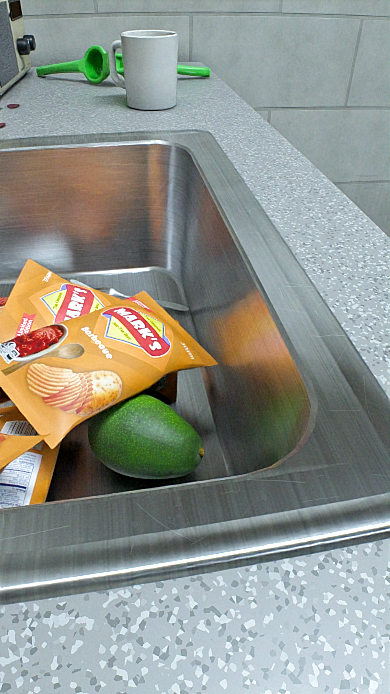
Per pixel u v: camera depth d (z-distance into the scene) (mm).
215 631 151
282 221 383
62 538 173
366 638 149
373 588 162
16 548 169
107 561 165
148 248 621
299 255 341
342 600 159
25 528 175
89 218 582
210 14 934
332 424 217
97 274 626
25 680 139
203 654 146
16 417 384
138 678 140
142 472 360
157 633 150
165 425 359
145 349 377
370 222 385
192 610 156
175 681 140
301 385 245
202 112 645
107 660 144
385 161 1229
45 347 346
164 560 165
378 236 366
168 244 610
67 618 153
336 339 261
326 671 142
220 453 408
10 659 143
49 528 176
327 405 226
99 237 600
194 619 154
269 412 297
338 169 1223
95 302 443
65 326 372
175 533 175
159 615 155
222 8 930
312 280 315
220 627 152
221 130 579
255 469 333
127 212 586
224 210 392
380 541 175
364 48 1027
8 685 137
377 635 150
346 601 158
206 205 444
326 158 1196
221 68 1009
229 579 164
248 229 366
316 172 471
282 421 275
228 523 178
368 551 172
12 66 745
